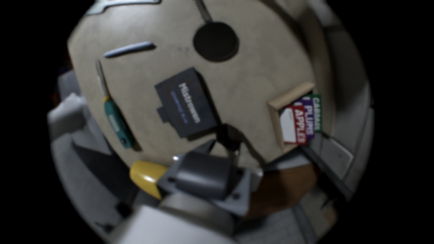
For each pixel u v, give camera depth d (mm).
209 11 159
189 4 150
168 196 73
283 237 711
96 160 866
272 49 189
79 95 274
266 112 238
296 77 210
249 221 1169
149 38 172
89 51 154
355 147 130
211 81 212
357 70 84
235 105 231
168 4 145
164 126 241
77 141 357
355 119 122
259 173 114
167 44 181
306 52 186
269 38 181
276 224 928
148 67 194
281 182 523
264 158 286
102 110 218
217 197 69
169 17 159
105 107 195
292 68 203
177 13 157
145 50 181
